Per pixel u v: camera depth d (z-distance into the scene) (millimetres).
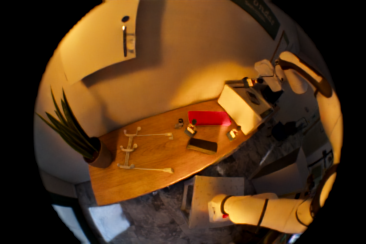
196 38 334
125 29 119
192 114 661
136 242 514
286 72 176
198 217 456
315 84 60
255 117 547
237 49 463
